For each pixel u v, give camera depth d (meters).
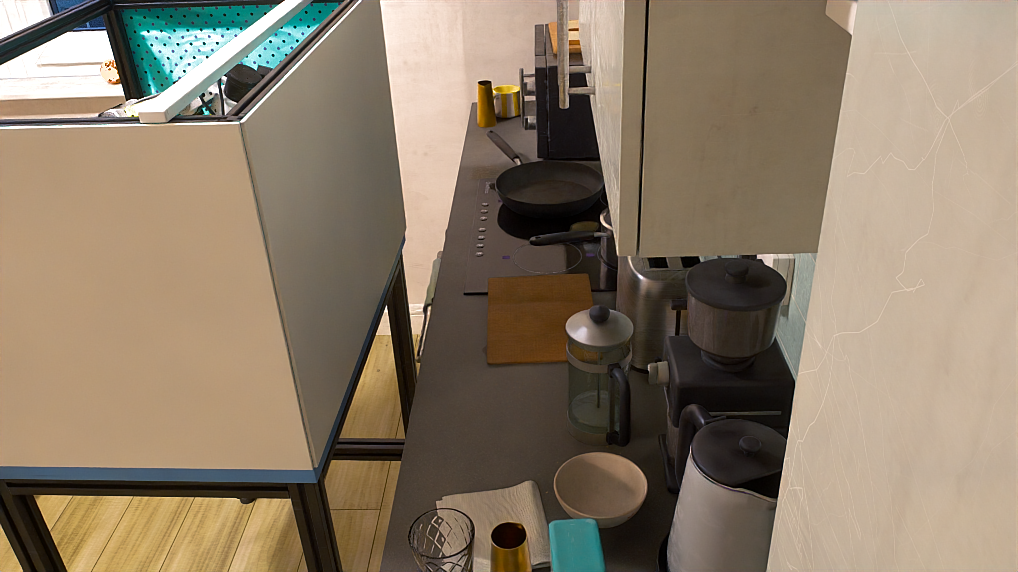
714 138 0.717
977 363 0.129
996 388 0.124
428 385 1.487
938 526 0.144
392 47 2.732
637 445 1.329
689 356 1.178
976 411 0.130
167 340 1.234
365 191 1.671
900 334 0.157
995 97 0.122
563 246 1.898
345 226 1.524
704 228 0.761
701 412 1.069
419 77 2.780
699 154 0.725
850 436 0.185
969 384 0.132
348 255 1.543
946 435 0.140
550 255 1.865
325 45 1.407
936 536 0.145
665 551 1.122
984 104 0.125
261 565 2.324
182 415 1.306
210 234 1.138
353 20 1.586
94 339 1.242
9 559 2.384
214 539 2.414
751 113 0.705
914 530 0.153
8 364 1.277
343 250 1.510
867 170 0.171
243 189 1.101
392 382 3.019
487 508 1.214
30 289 1.204
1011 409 0.120
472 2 2.653
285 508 2.507
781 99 0.699
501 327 1.623
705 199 0.746
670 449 1.288
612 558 1.138
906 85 0.152
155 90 1.941
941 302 0.141
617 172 0.757
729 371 1.143
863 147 0.173
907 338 0.154
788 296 1.322
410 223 3.054
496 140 2.272
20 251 1.172
